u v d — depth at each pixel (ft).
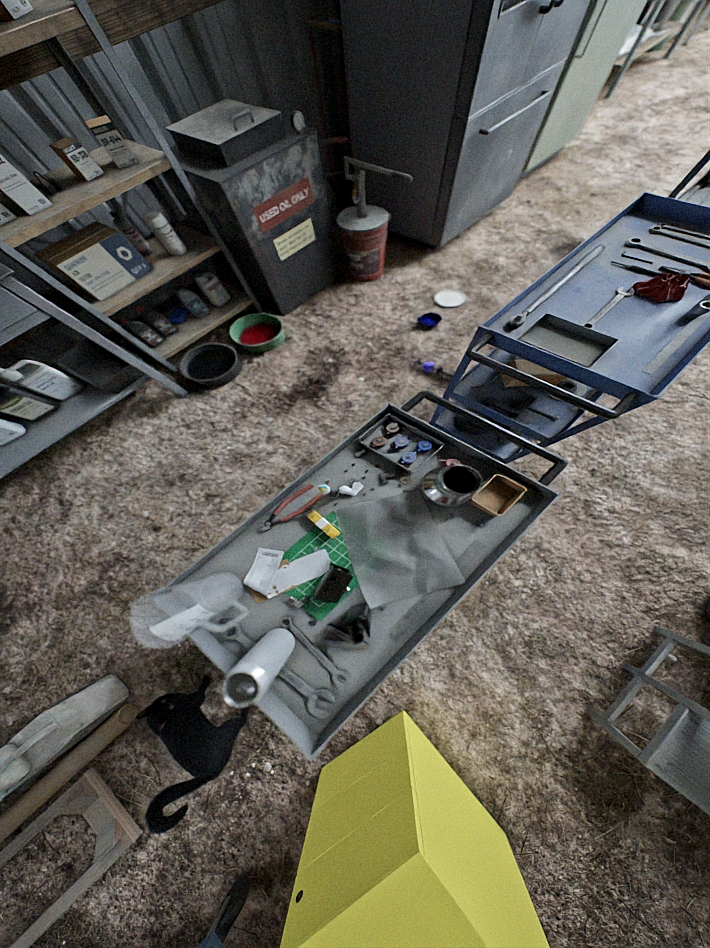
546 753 3.390
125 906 3.203
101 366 5.226
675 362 2.164
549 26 4.112
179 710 3.290
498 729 3.497
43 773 3.696
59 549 4.770
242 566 1.931
